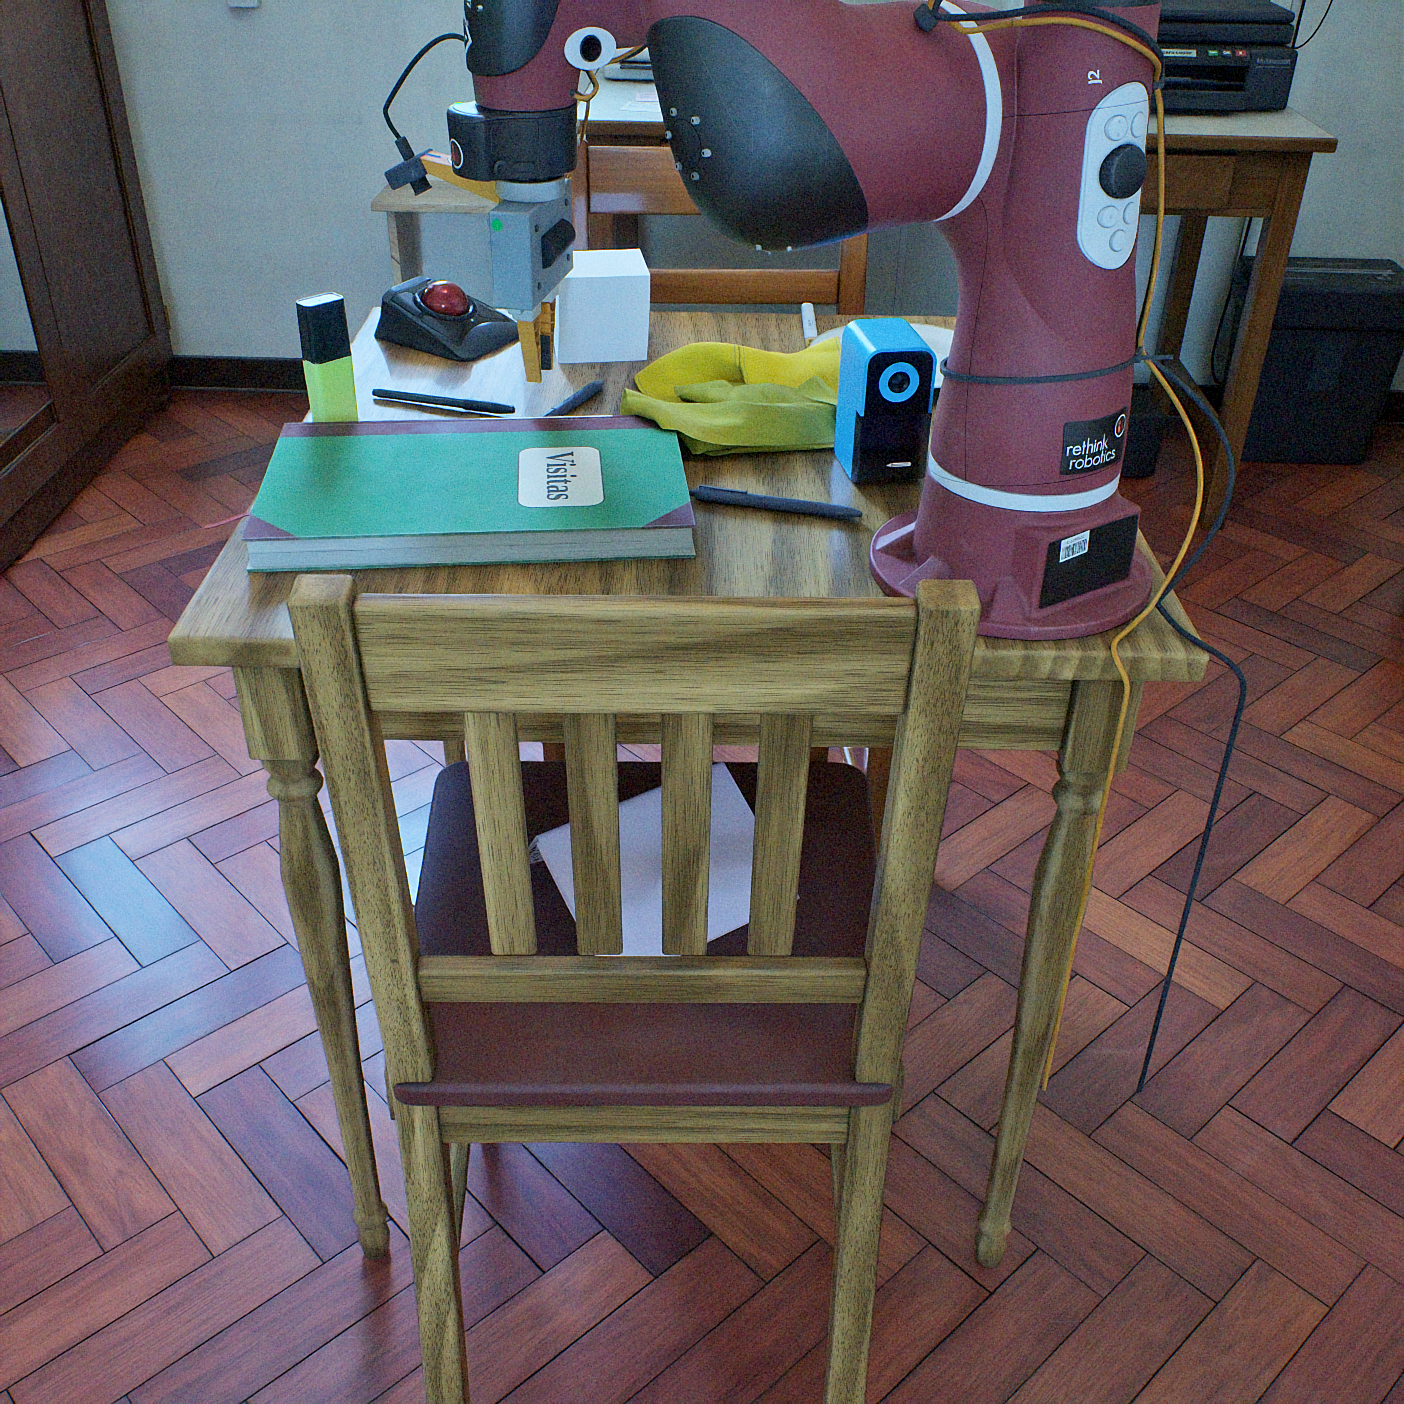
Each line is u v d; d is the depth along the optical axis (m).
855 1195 1.095
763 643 0.775
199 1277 1.402
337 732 0.807
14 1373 1.316
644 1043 1.059
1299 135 2.408
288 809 1.113
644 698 0.800
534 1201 1.482
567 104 1.155
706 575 1.070
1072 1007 1.726
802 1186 1.502
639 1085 1.026
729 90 0.824
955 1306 1.388
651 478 1.147
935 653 0.774
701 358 1.387
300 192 3.114
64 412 2.717
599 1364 1.332
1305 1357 1.349
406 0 2.898
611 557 1.086
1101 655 0.986
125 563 2.636
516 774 0.842
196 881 1.895
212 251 3.193
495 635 0.770
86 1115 1.567
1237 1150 1.550
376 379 1.398
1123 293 0.931
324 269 3.204
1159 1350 1.352
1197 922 1.857
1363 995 1.750
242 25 2.936
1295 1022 1.710
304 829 1.122
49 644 2.393
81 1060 1.633
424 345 1.461
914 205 0.906
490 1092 1.024
